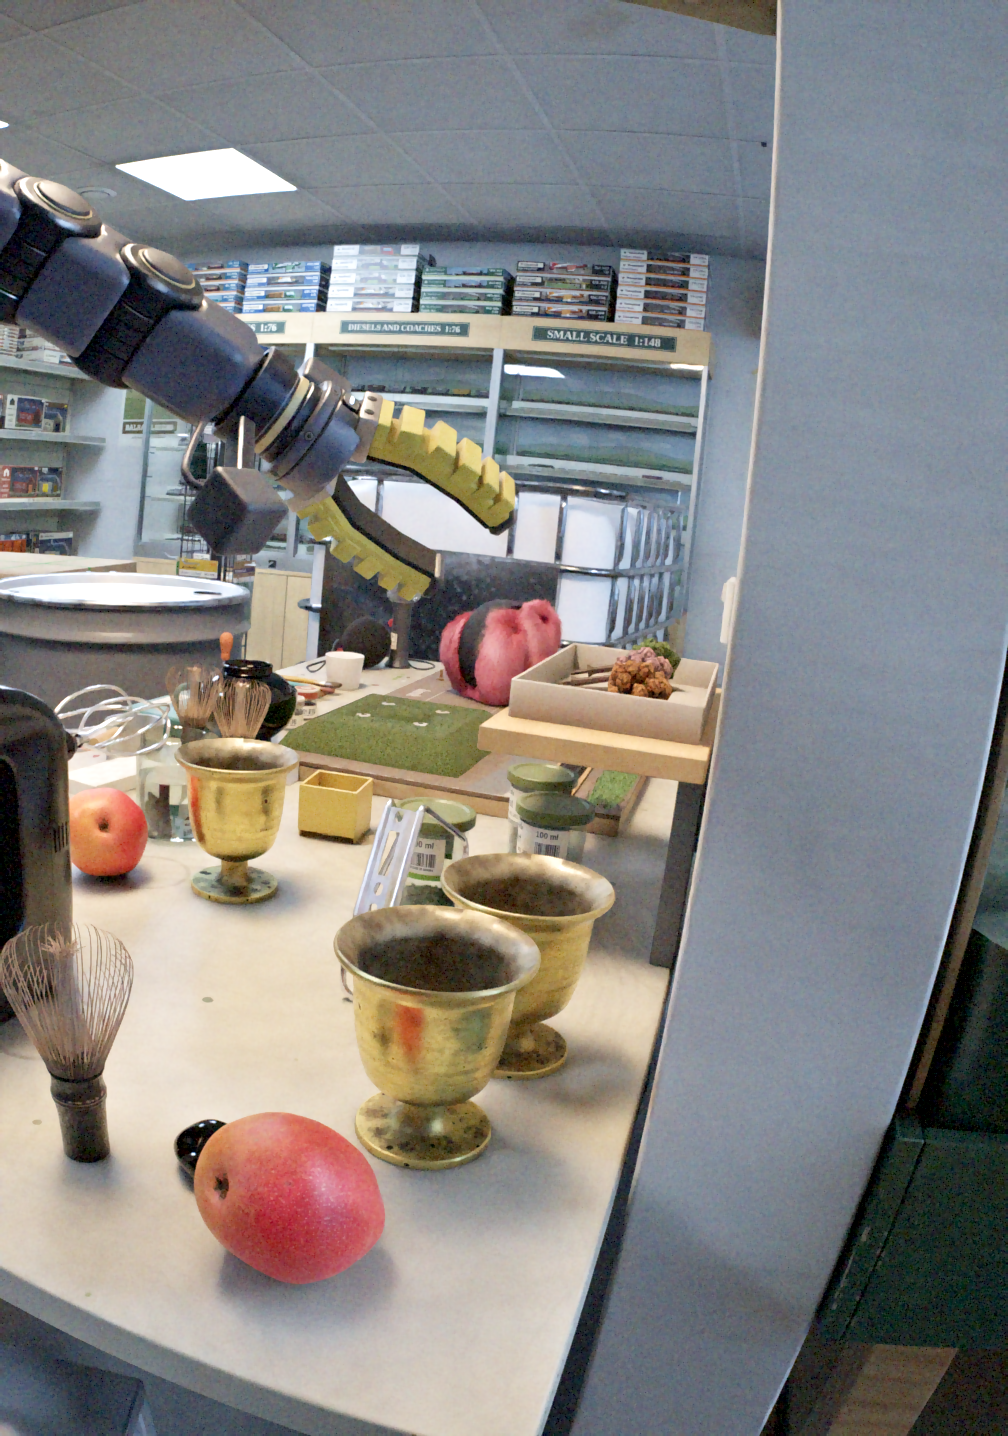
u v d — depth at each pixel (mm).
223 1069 511
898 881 405
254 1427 977
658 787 1188
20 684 1918
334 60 2360
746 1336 468
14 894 510
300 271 4332
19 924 510
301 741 1097
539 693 720
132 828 722
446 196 3721
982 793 418
